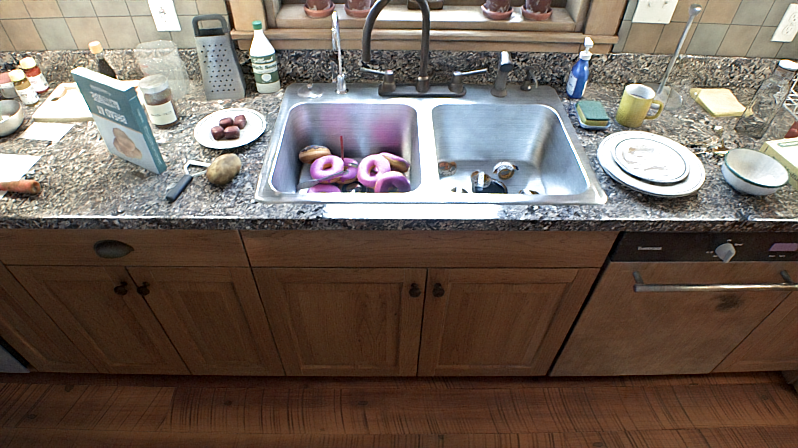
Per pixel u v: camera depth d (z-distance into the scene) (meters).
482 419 1.668
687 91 1.491
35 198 1.103
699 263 1.217
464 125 1.458
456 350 1.534
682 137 1.310
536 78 1.373
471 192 1.431
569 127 1.328
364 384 1.755
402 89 1.436
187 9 1.347
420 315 1.386
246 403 1.696
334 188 1.380
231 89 1.396
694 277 1.259
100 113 1.117
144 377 1.757
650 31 1.400
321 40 1.412
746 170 1.185
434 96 1.428
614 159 1.198
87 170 1.177
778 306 1.377
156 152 1.134
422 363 1.592
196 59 1.446
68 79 1.485
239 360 1.575
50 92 1.443
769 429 1.638
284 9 1.436
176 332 1.448
